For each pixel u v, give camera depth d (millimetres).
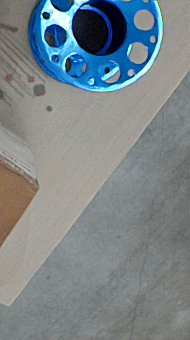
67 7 253
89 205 1148
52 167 298
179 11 283
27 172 195
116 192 1159
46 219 312
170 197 1224
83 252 1201
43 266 1177
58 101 282
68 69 275
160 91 302
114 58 223
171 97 1104
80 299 1267
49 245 322
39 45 205
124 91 294
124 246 1239
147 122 309
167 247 1294
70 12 206
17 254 316
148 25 280
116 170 1134
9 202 183
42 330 1272
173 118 1129
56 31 255
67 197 311
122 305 1332
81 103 287
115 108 297
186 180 1220
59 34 245
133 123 305
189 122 1150
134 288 1318
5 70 262
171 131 1142
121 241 1228
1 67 261
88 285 1254
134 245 1249
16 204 185
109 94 291
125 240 1231
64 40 233
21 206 186
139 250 1263
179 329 1483
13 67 263
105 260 1237
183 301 1422
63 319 1279
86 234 1181
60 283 1219
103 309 1313
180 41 292
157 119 1115
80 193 313
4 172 177
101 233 1195
